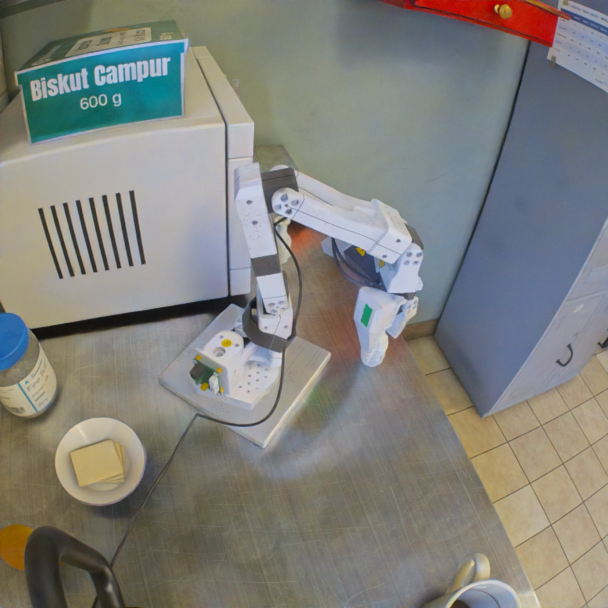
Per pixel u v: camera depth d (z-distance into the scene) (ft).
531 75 3.268
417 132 3.655
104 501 1.237
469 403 5.244
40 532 0.652
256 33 2.661
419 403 1.722
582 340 4.513
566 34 2.648
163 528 1.269
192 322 1.943
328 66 3.001
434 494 1.430
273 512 1.359
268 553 1.248
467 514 1.367
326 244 1.610
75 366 1.701
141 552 1.191
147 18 2.333
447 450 1.566
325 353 1.819
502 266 4.377
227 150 1.511
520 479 4.440
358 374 1.811
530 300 4.017
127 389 1.656
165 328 1.904
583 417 5.081
